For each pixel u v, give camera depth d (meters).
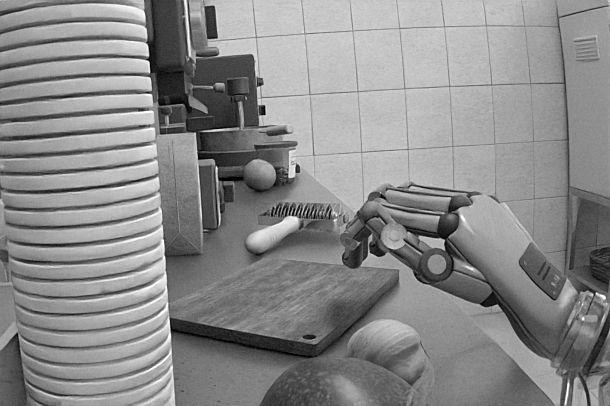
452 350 0.370
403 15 2.248
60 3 0.200
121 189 0.206
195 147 0.738
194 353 0.431
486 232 0.347
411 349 0.282
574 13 1.876
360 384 0.203
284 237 0.783
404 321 0.438
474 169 2.260
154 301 0.218
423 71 2.259
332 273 0.557
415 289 0.510
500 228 0.352
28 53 0.199
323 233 0.782
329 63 2.333
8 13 0.209
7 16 0.201
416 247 0.365
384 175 2.341
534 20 2.124
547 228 2.212
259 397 0.350
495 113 2.214
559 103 2.142
